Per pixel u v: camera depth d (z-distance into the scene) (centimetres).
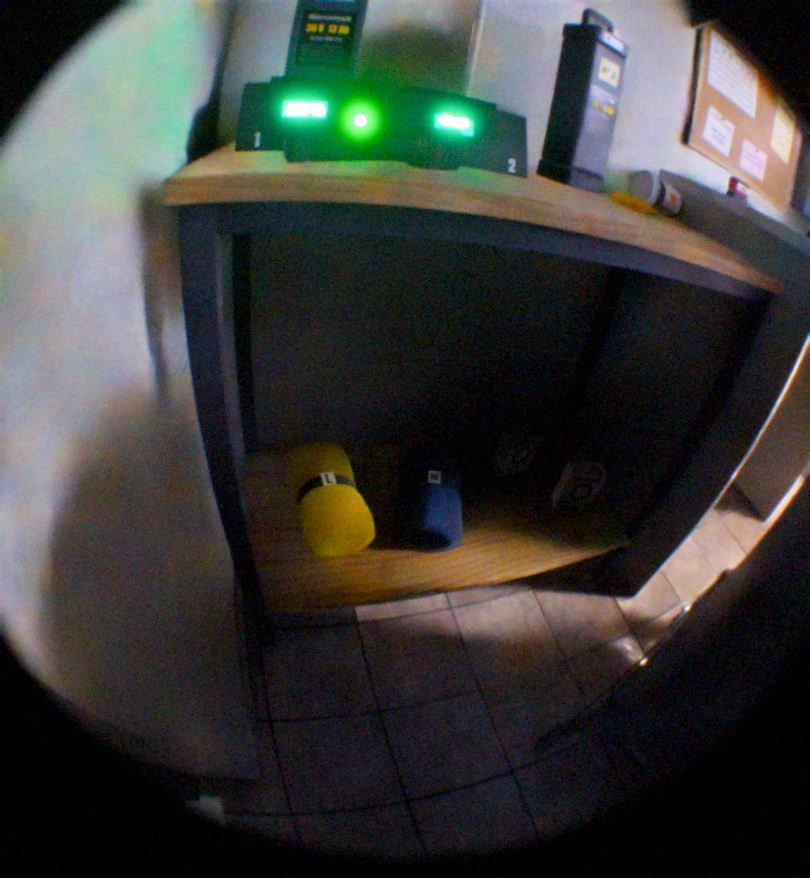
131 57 17.1
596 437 107.7
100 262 21.1
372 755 54.8
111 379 24.2
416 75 57.7
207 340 33.7
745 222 57.6
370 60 54.5
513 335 93.9
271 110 39.5
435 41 54.3
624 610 85.6
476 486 91.9
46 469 14.4
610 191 78.2
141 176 26.2
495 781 51.2
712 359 70.4
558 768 52.7
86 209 17.7
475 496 89.4
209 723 31.2
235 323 71.8
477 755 56.2
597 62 45.9
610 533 84.1
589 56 45.5
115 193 21.6
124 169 22.3
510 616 84.0
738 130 71.2
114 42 13.9
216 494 43.9
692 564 97.6
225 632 54.6
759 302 50.4
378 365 89.6
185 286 30.5
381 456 95.3
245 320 72.0
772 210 90.9
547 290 89.2
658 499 75.5
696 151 75.3
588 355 98.5
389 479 90.0
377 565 72.2
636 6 51.5
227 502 45.0
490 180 38.8
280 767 49.4
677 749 35.0
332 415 94.0
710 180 80.8
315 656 70.7
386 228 32.6
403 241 75.5
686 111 68.5
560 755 55.3
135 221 26.8
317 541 66.4
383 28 51.3
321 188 28.4
